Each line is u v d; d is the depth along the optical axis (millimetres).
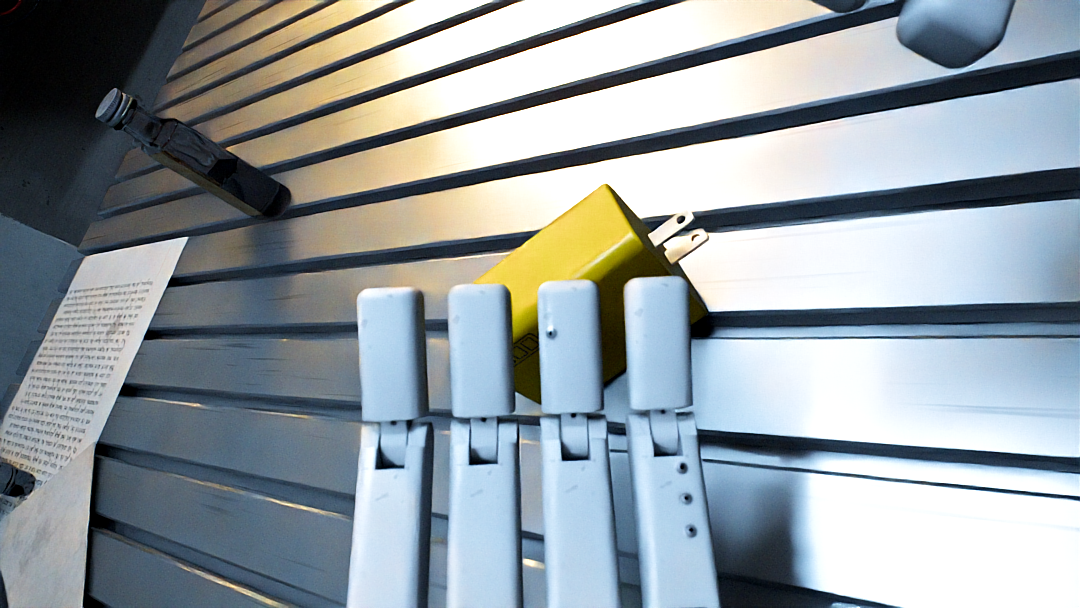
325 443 337
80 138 1256
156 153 407
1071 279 187
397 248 373
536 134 346
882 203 235
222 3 756
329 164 456
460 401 148
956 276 205
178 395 465
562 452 150
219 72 662
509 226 328
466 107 392
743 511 211
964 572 174
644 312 148
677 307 148
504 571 136
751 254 248
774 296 236
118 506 425
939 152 224
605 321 227
